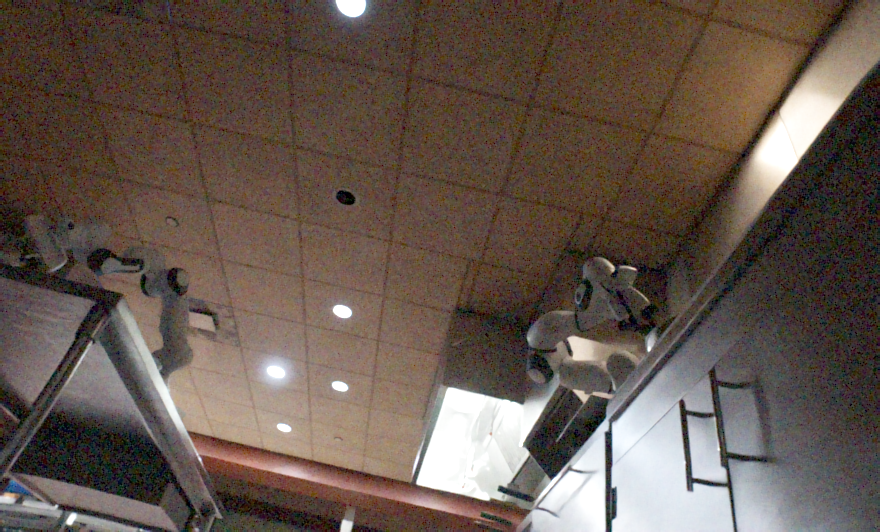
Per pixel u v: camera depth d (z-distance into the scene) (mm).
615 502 1279
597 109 2771
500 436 4962
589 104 2758
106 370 1701
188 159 3487
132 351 1572
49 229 1961
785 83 2499
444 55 2697
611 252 3470
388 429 5884
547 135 2927
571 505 1584
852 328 674
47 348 1666
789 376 775
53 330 1569
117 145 3497
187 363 2358
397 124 3034
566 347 2169
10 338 1660
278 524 8191
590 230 3365
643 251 3419
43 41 3003
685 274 3204
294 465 6832
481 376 3839
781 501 729
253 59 2887
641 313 1653
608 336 3149
